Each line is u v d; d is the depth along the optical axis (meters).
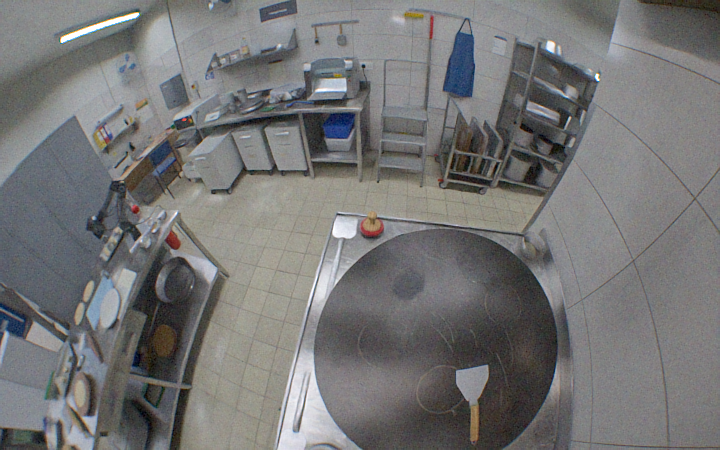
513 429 0.367
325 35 1.612
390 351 0.615
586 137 0.509
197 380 1.054
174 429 0.710
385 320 0.683
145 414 0.605
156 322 1.135
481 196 2.182
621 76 0.212
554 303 0.673
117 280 0.698
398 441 0.418
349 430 0.449
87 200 0.663
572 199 0.655
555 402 0.404
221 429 0.837
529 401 0.419
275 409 1.016
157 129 2.473
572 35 0.797
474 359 0.567
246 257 1.781
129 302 0.637
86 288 0.610
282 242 1.875
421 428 0.440
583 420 0.247
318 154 2.223
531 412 0.388
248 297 1.545
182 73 1.829
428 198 2.166
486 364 0.548
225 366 1.173
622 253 0.343
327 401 0.513
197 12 1.132
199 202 2.291
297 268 1.713
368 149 2.694
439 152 2.431
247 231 1.965
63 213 0.449
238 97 2.068
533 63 1.050
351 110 1.682
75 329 0.407
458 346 0.604
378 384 0.548
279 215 2.079
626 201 0.329
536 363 0.504
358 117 1.738
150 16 0.893
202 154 1.820
